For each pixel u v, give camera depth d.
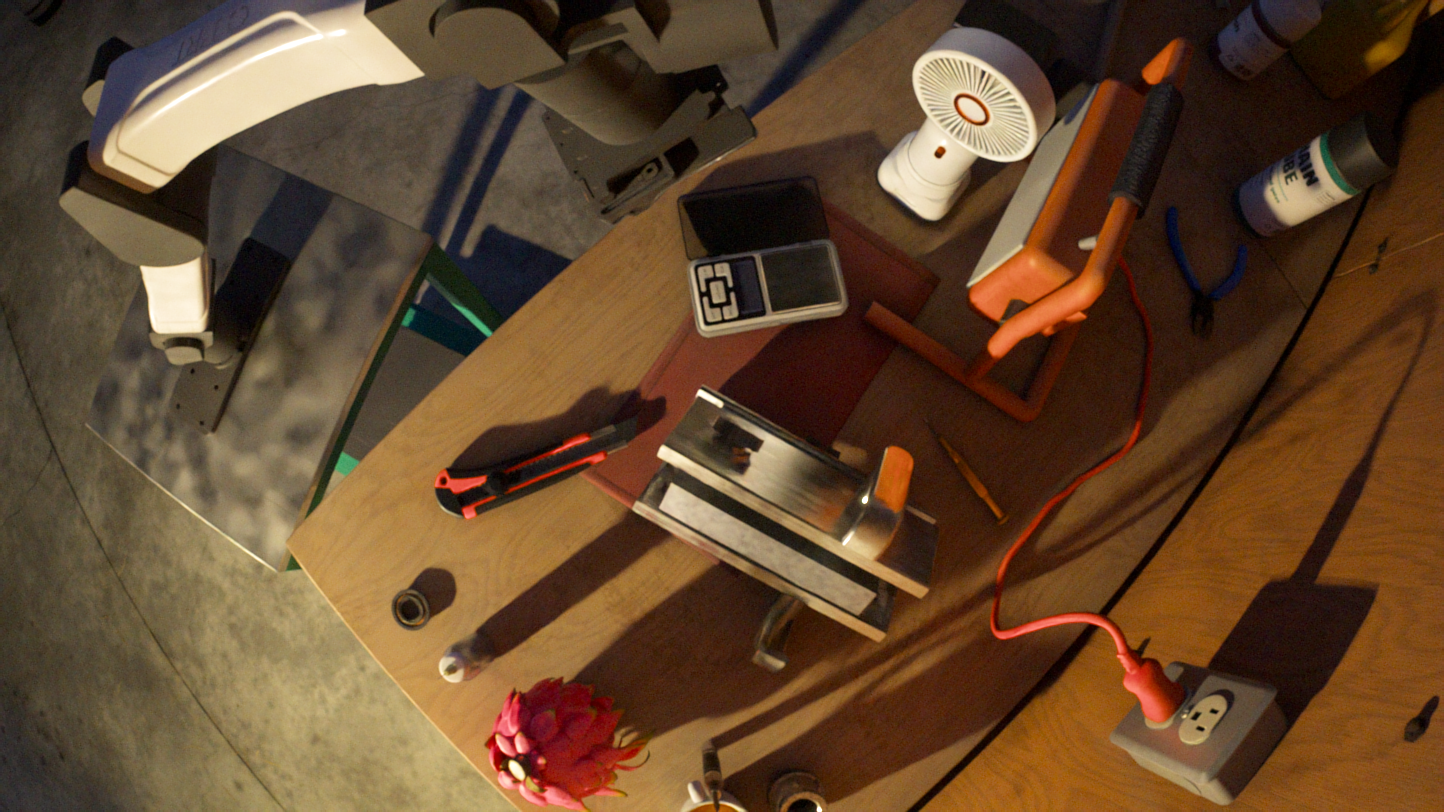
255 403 0.644
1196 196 0.675
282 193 0.671
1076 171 0.449
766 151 0.638
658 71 0.308
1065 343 0.620
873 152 0.646
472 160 1.559
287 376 0.650
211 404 0.629
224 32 0.231
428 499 0.579
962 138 0.529
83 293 1.434
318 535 0.566
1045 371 0.617
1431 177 0.577
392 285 0.670
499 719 0.508
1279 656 0.379
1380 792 0.224
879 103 0.653
